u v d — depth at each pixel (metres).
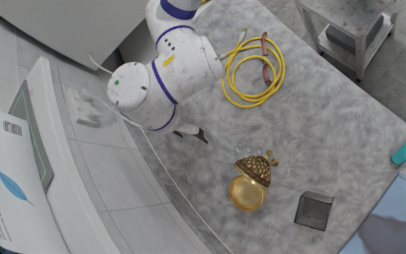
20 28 0.334
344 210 0.554
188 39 0.455
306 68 0.772
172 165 0.596
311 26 1.337
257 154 0.634
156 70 0.387
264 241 0.498
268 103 0.715
